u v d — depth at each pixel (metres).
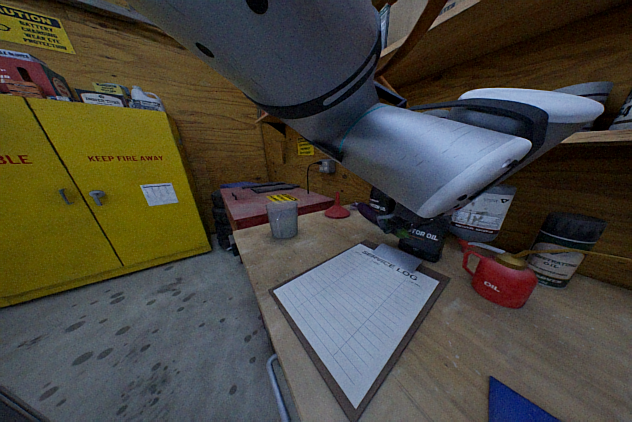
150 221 1.282
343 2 0.072
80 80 1.212
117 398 0.651
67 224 1.055
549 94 0.134
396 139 0.127
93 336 0.878
